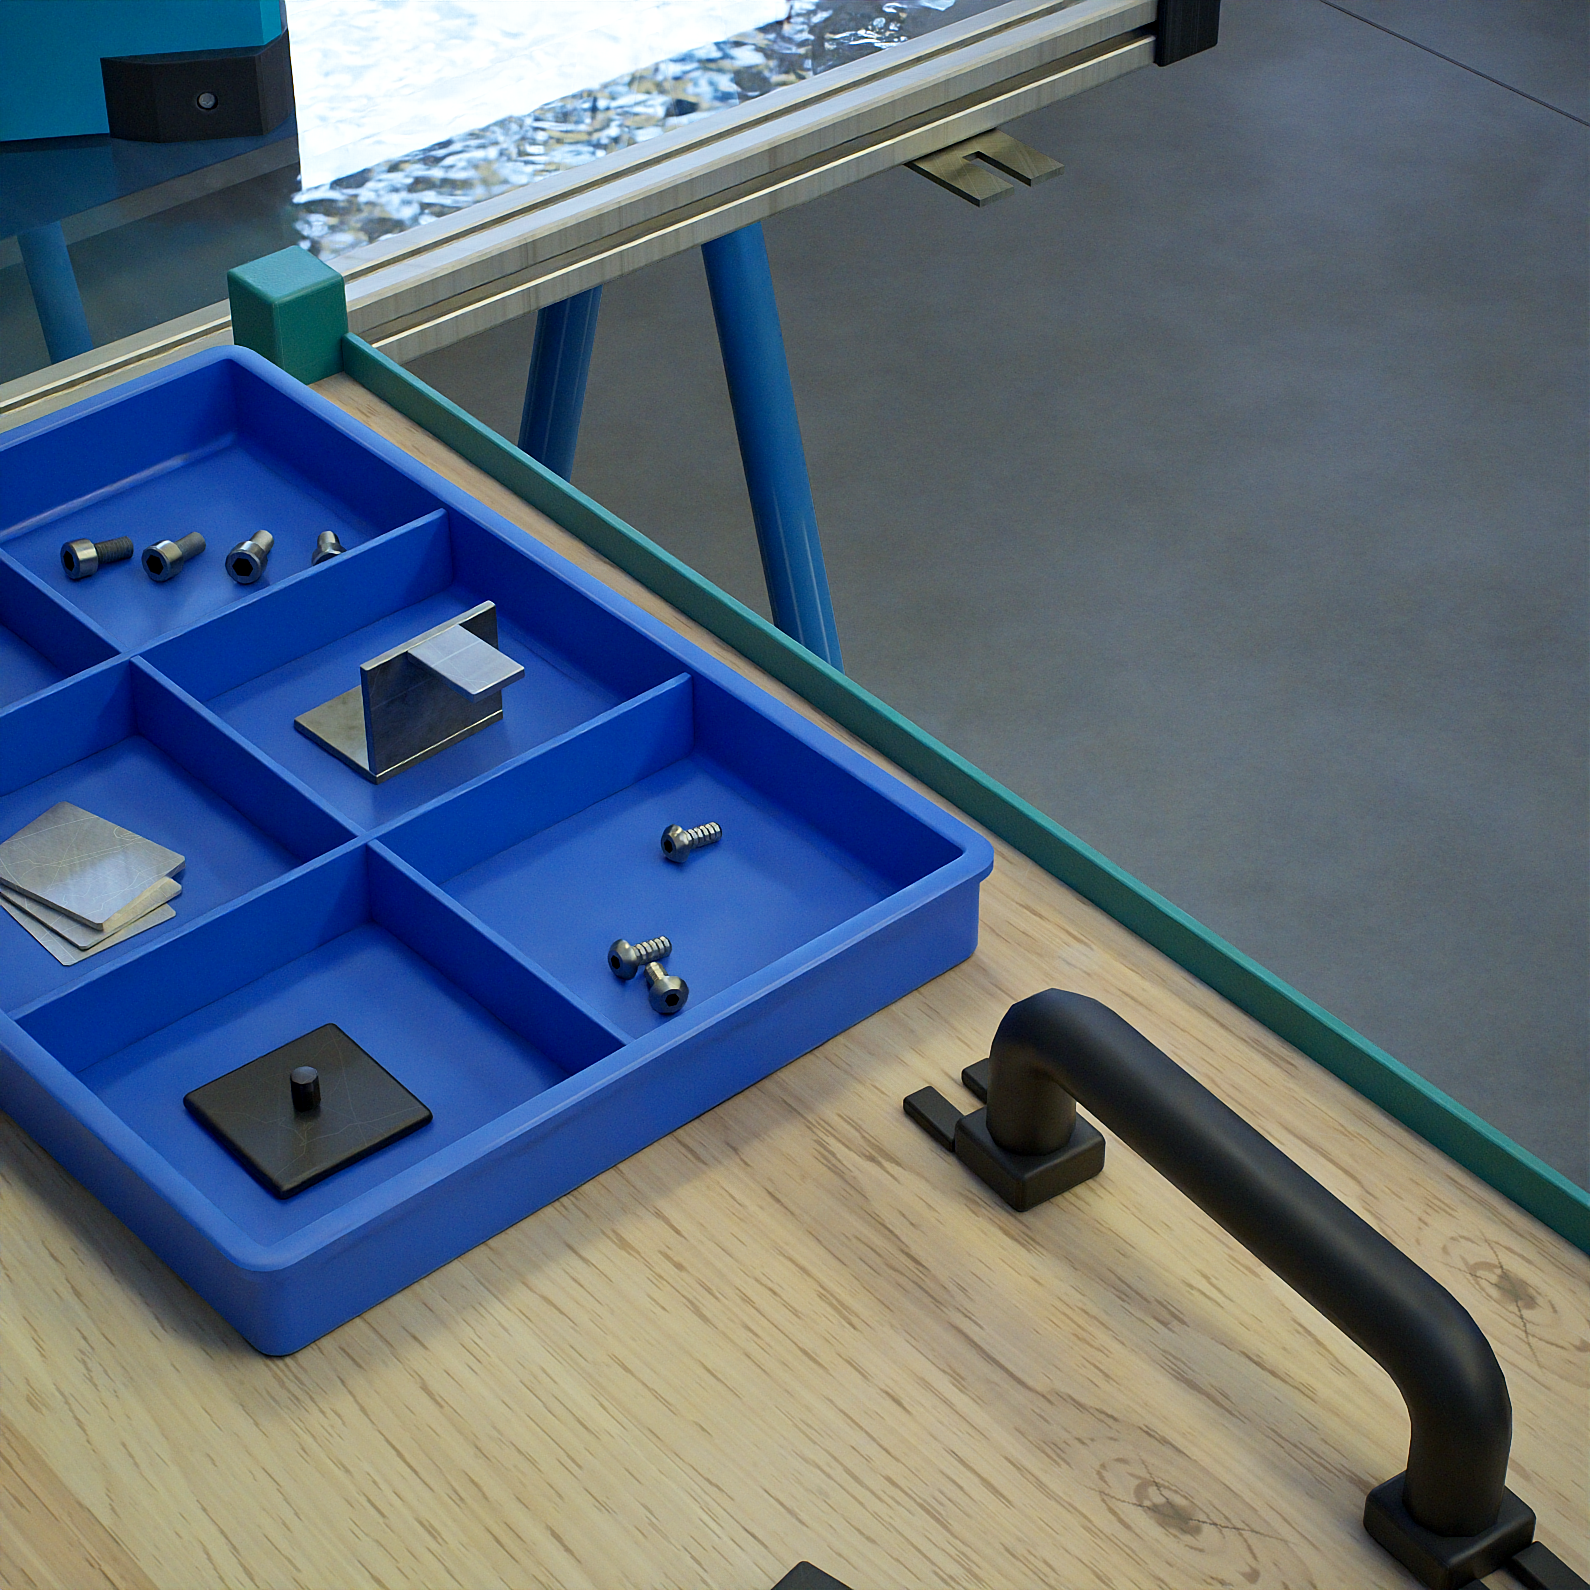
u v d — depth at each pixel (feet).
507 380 8.843
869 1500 2.424
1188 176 9.616
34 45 4.272
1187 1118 2.450
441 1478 2.441
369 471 3.266
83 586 3.237
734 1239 2.615
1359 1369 2.513
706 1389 2.502
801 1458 2.453
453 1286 2.580
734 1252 2.605
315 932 2.838
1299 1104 2.721
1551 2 10.400
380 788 3.006
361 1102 2.691
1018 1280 2.581
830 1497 2.426
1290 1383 2.503
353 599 3.160
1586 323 9.018
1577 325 9.011
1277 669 7.897
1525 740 7.693
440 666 2.944
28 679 3.128
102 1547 2.397
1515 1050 6.935
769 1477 2.440
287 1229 2.607
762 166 4.262
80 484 3.333
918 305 9.107
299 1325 2.513
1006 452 8.578
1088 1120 2.709
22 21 4.253
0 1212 2.641
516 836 2.942
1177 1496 2.425
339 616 3.159
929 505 8.405
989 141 4.459
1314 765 7.631
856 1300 2.567
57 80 4.302
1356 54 10.157
